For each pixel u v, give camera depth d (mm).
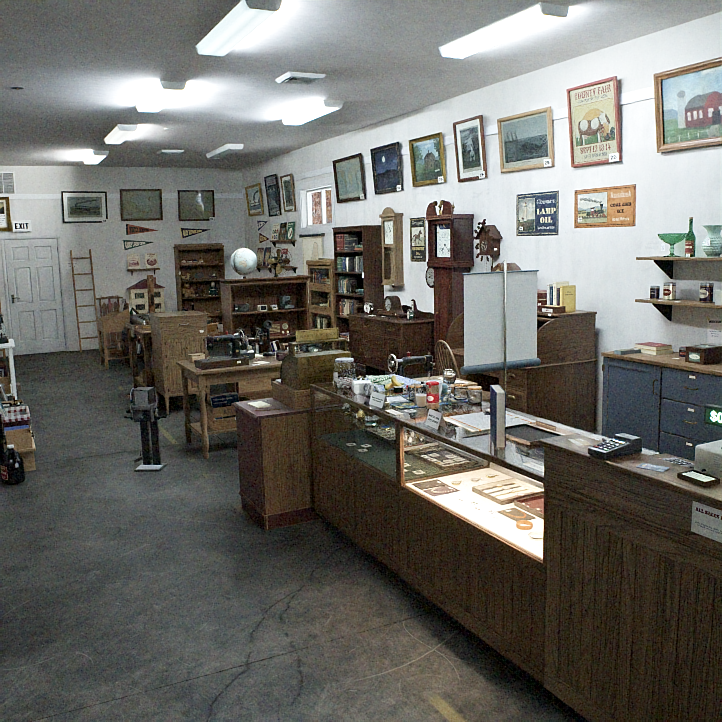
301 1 4609
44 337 13150
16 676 3057
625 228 5910
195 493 5379
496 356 5580
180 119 8716
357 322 9130
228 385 8674
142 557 4267
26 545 4467
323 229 11151
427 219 8014
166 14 4768
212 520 4834
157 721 2752
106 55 5716
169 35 5249
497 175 7320
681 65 5273
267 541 4467
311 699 2876
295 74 6534
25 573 4070
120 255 13566
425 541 3483
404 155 8878
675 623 2175
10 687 2976
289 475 4667
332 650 3231
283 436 4616
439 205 7802
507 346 5616
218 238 14357
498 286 5510
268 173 13092
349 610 3589
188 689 2958
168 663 3151
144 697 2906
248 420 4712
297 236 12142
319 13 4865
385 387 4268
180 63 6067
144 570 4091
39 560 4243
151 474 5860
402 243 9093
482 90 7401
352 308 9946
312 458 4726
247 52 5799
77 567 4142
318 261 10632
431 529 3423
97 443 6847
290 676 3038
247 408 4749
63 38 5199
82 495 5383
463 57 5870
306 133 10145
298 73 6536
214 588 3857
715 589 2037
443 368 6307
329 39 5501
